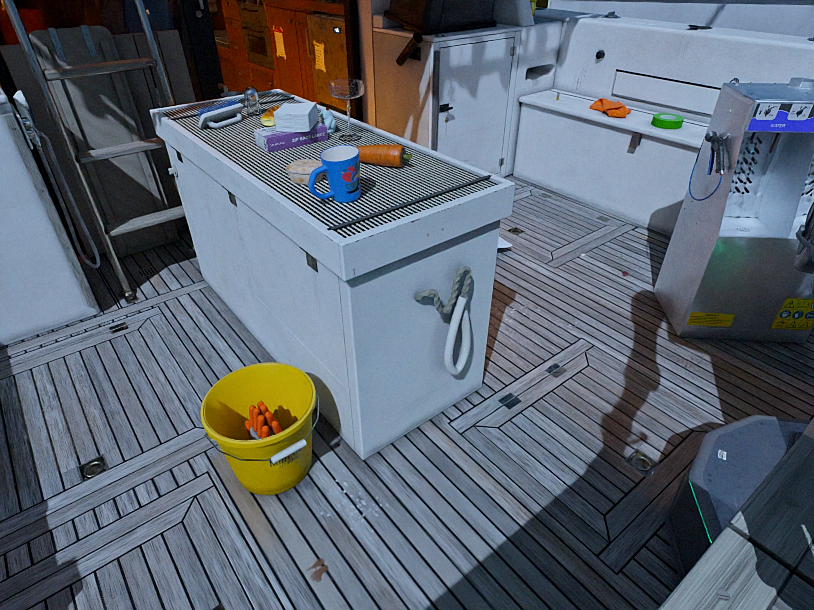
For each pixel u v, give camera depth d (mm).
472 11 2610
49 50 2028
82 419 1611
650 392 1695
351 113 3118
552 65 3054
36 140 1702
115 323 2015
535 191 3049
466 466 1460
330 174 1163
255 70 4186
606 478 1428
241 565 1232
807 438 503
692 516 1111
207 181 1681
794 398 1669
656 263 2367
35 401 1676
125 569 1226
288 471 1345
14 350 1885
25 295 1872
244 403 1456
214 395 1354
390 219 1141
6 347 1901
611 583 1193
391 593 1177
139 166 2354
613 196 2745
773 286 1767
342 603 1160
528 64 2902
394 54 2688
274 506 1360
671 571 1215
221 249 1856
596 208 2853
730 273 1752
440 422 1594
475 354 1591
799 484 461
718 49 2372
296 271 1339
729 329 1886
